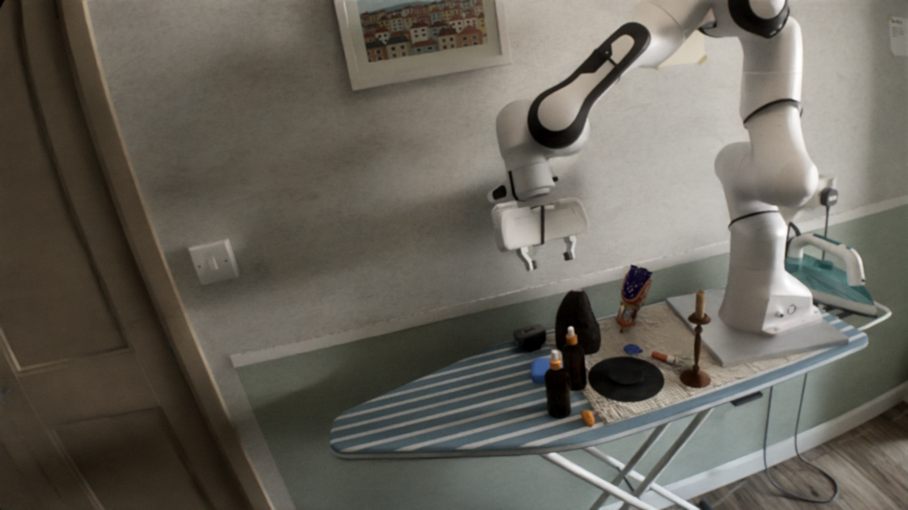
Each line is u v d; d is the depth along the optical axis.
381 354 1.117
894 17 1.067
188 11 0.805
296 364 1.085
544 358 0.968
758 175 0.800
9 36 0.747
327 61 0.883
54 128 0.823
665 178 1.099
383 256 1.036
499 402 0.888
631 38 0.715
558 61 0.963
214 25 0.822
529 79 0.965
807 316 0.918
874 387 1.565
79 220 0.891
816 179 0.748
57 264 0.919
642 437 1.376
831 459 1.498
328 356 1.093
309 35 0.861
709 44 1.007
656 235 1.147
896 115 1.175
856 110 1.141
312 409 1.133
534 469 1.335
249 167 0.921
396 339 1.111
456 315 1.111
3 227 0.867
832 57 1.074
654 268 1.170
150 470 1.129
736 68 1.038
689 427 1.015
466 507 1.338
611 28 0.958
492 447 0.783
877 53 1.095
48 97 0.801
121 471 1.115
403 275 1.060
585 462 1.365
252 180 0.931
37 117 0.817
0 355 0.942
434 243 1.047
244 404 1.095
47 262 0.913
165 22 0.802
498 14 0.890
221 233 0.954
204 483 1.158
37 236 0.891
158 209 0.913
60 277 0.929
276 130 0.908
